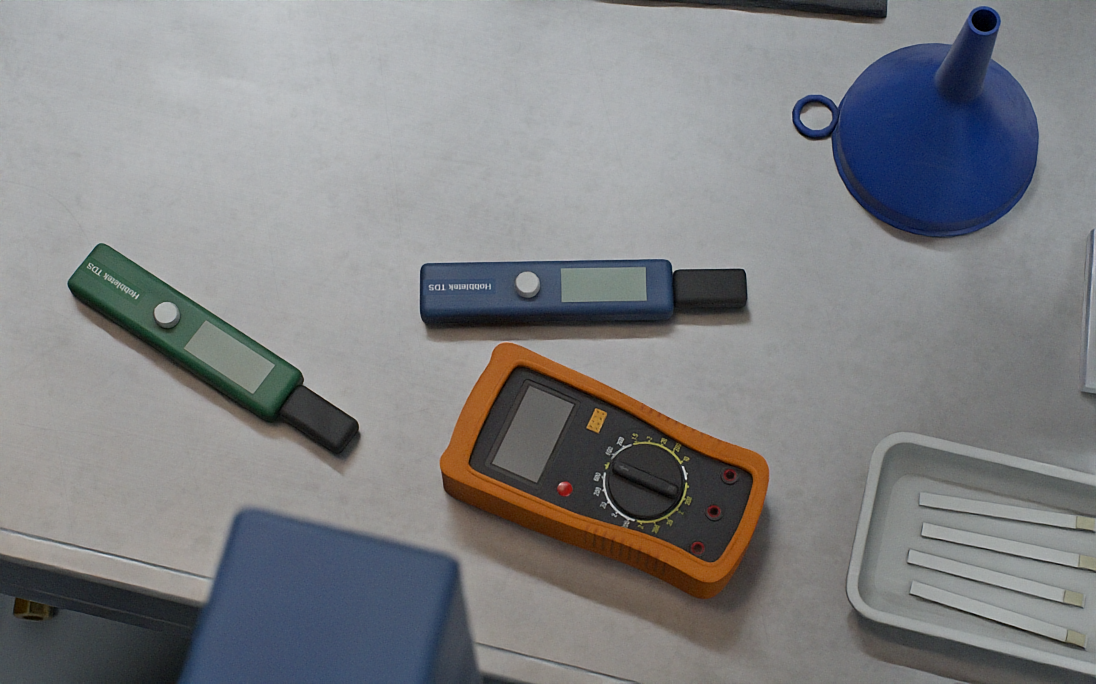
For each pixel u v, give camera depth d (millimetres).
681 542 936
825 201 1026
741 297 995
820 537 969
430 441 984
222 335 986
